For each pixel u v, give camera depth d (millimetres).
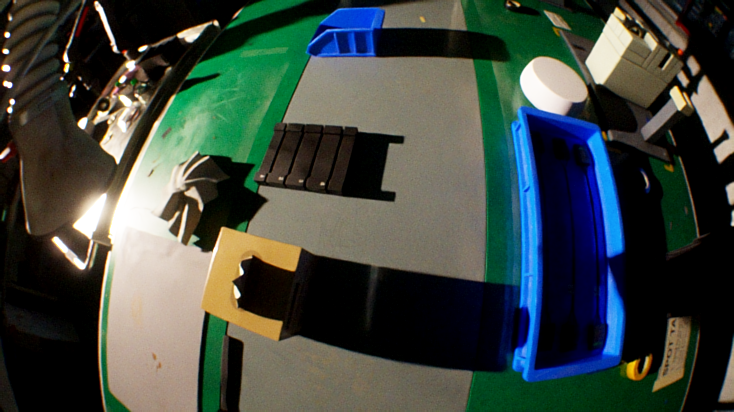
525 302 305
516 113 432
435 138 422
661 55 258
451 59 495
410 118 440
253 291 279
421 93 461
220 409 271
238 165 432
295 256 291
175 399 278
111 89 664
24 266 1283
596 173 363
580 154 370
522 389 269
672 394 171
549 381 266
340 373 304
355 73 493
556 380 265
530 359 245
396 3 604
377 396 288
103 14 412
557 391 257
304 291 321
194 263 368
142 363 300
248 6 698
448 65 488
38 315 650
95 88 556
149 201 425
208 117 488
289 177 390
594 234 331
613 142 390
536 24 556
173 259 373
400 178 400
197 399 282
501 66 482
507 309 316
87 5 311
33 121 83
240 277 255
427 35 532
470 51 504
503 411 260
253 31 609
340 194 388
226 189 416
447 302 330
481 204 375
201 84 540
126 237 396
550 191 364
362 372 303
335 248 368
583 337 276
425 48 513
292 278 282
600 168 351
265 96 490
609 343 250
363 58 510
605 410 220
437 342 311
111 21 466
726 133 544
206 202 383
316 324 331
